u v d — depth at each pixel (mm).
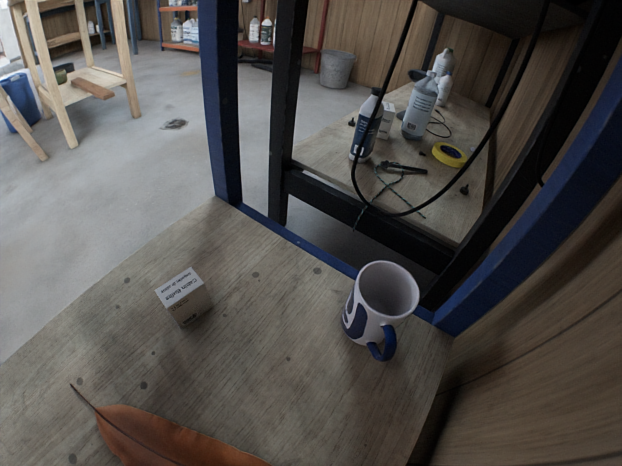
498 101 1579
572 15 226
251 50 2450
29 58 928
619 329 135
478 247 477
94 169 927
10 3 616
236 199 561
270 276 433
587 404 127
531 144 329
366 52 1908
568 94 257
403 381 335
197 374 306
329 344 365
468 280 359
